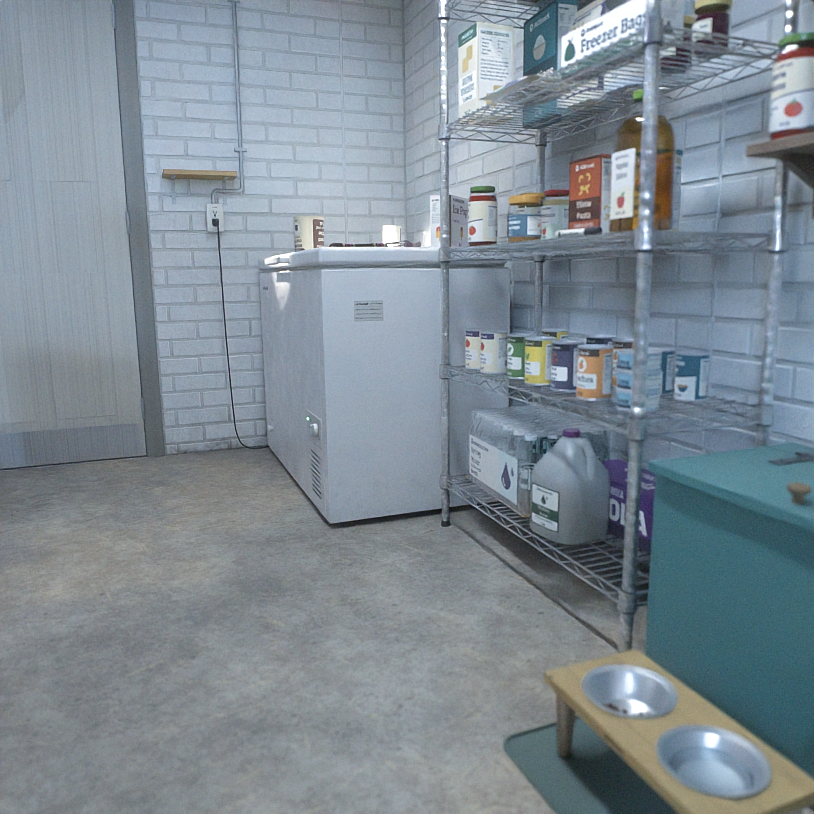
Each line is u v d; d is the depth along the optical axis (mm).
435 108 2875
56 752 1132
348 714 1232
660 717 982
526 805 1010
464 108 1891
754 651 1048
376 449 2147
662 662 1250
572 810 994
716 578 1112
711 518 1113
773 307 1340
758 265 1434
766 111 1386
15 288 2748
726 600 1095
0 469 2855
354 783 1060
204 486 2609
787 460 1207
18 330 2777
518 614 1591
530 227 1696
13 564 1899
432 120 2912
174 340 3007
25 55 2627
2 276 2725
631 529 1304
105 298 2876
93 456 2960
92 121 2750
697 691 1170
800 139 1086
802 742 975
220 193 2970
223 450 3155
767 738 1035
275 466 2876
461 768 1090
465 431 2247
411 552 1960
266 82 2960
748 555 1047
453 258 1955
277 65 2964
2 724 1204
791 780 850
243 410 3159
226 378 3113
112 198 2823
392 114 3181
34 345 2810
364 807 1011
